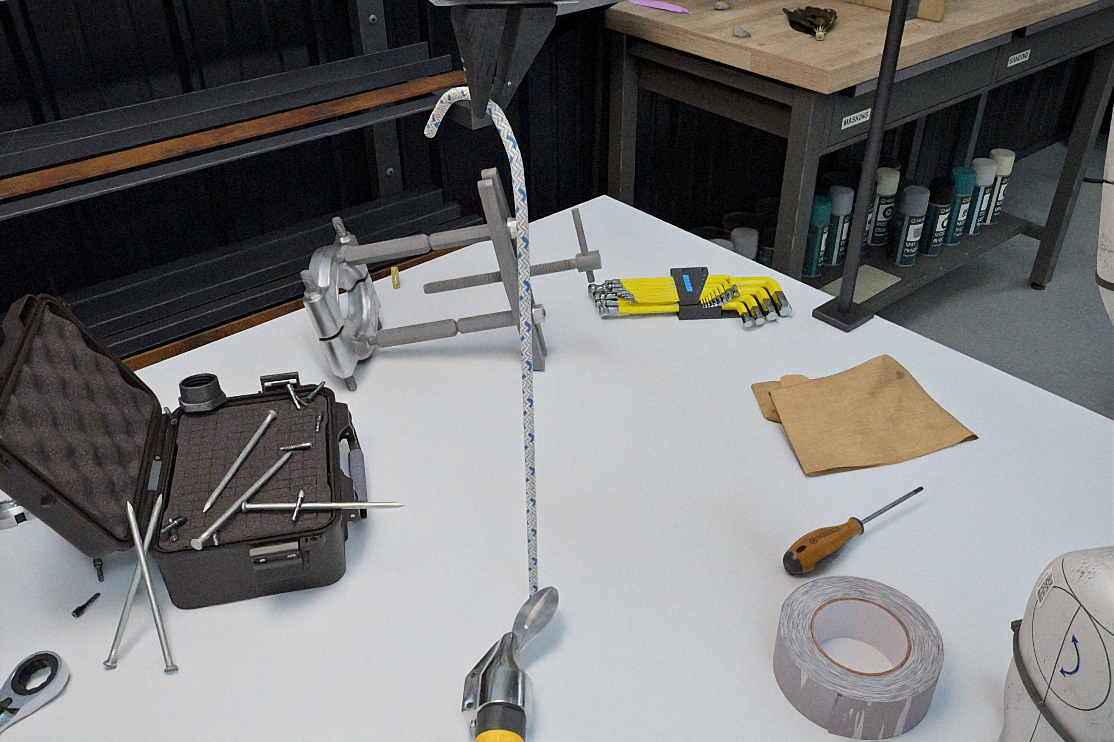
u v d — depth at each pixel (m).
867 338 1.288
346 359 1.165
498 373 1.228
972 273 2.926
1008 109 3.453
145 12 1.513
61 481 0.824
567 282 1.422
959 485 1.043
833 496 1.031
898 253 2.542
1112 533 0.982
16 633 0.889
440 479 1.059
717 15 1.961
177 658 0.863
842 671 0.785
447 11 1.849
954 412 1.151
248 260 1.669
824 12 1.960
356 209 1.788
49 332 0.926
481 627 0.888
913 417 1.119
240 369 1.241
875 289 2.450
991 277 2.904
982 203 2.647
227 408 1.051
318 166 1.817
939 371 1.222
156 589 0.931
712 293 1.329
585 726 0.800
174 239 1.701
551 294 1.393
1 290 1.555
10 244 1.535
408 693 0.829
